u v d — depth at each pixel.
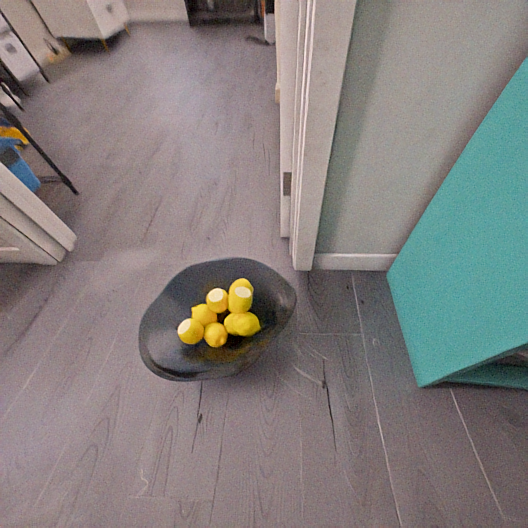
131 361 0.744
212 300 0.679
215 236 1.029
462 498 0.544
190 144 1.488
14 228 0.846
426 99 0.469
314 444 0.601
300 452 0.594
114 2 2.671
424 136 0.520
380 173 0.590
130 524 0.549
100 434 0.643
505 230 0.414
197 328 0.655
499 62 0.429
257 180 1.242
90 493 0.582
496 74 0.441
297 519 0.534
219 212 1.116
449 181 0.550
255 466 0.584
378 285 0.846
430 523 0.526
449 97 0.466
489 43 0.412
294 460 0.586
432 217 0.606
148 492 0.573
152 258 0.978
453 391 0.652
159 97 1.922
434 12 0.387
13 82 1.937
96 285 0.916
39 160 1.452
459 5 0.383
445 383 0.663
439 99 0.469
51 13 2.422
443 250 0.562
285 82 0.576
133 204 1.183
